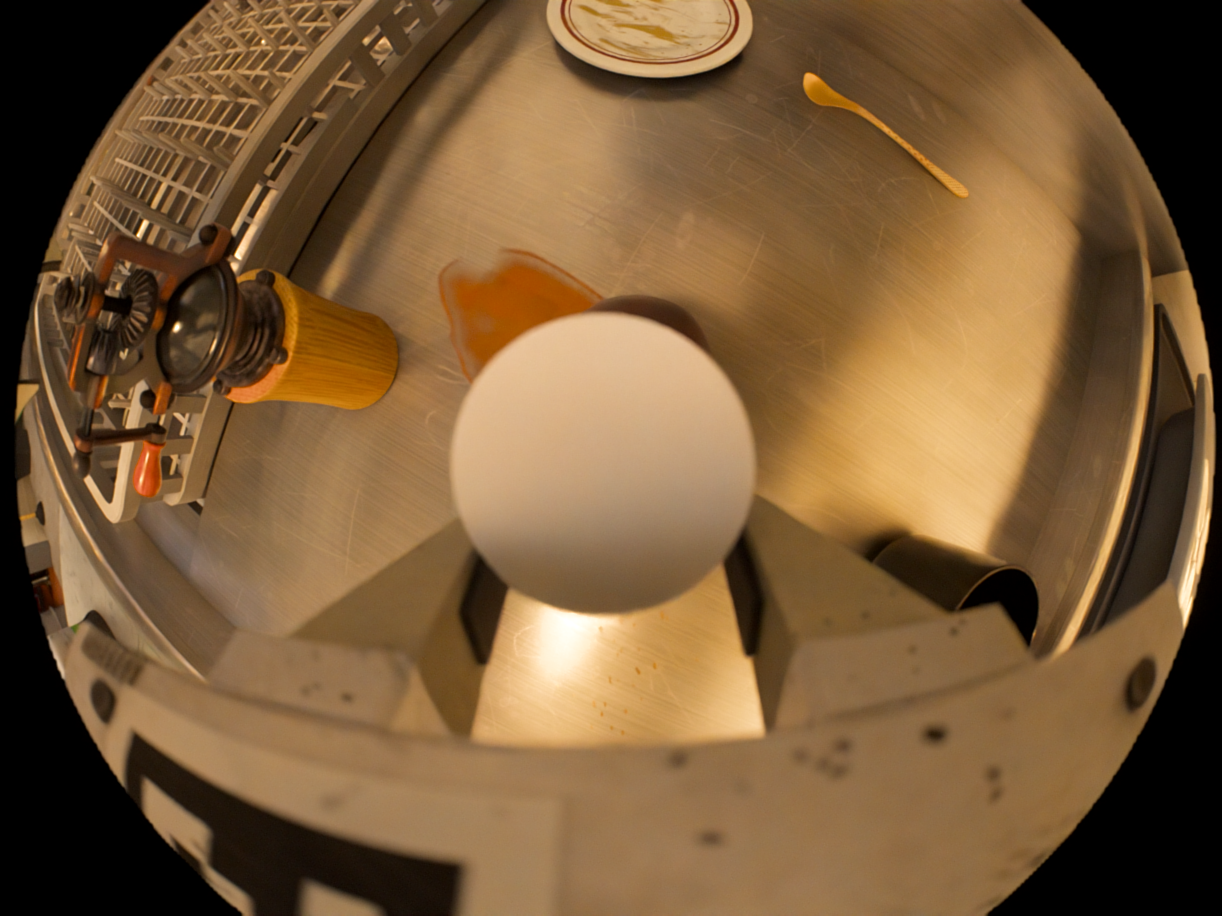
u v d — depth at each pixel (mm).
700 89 296
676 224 300
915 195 297
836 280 300
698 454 65
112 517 210
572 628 309
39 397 250
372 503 308
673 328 155
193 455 282
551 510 67
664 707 310
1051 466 302
